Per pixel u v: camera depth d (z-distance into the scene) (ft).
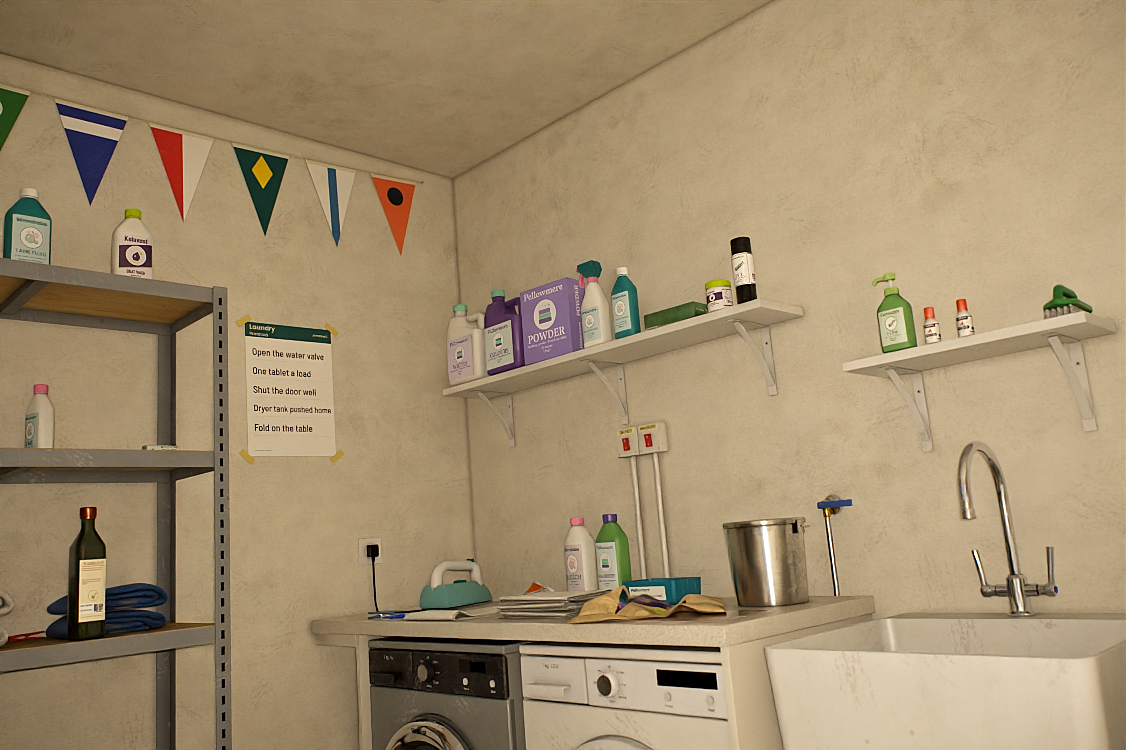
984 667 4.498
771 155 8.014
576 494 9.464
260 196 9.509
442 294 11.000
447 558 10.328
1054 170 6.307
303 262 9.734
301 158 9.959
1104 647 5.492
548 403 9.876
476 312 10.035
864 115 7.389
